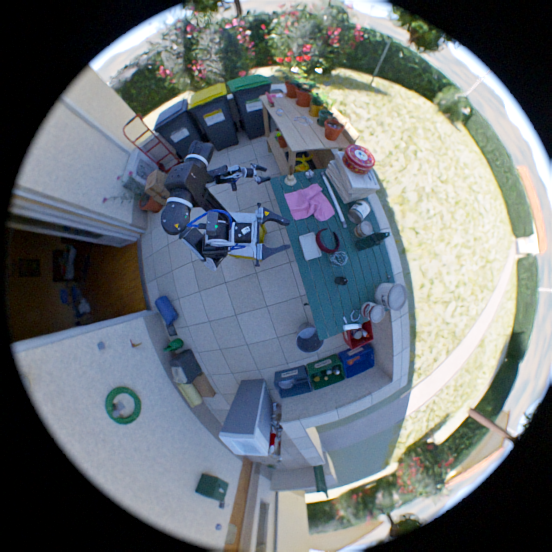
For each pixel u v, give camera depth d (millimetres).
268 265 1543
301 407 1099
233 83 661
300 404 1147
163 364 1200
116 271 1522
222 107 858
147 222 1541
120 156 766
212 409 1491
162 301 1344
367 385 1083
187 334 1519
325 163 1216
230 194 1557
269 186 1562
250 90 738
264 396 1227
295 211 817
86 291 1494
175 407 976
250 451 648
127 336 859
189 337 1518
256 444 624
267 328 1530
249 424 790
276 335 1529
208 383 1475
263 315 1533
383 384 986
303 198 778
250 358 1520
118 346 697
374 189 656
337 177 750
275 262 1544
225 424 769
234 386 1508
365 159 554
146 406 637
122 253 1530
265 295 1537
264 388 1327
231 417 865
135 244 1535
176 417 885
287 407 1141
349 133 649
